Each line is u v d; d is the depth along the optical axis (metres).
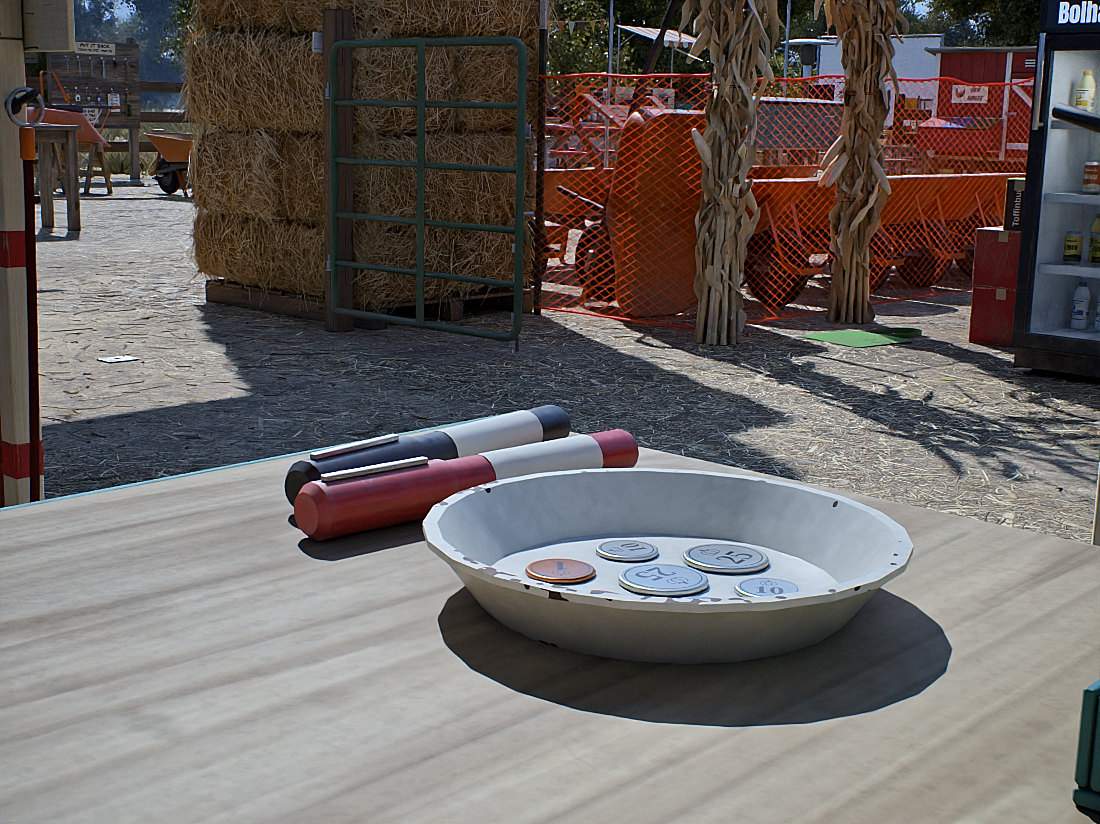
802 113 17.411
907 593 0.401
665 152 6.862
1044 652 0.359
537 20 6.683
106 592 0.386
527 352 5.807
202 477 0.508
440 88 6.321
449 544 0.367
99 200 14.177
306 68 6.293
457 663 0.342
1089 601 0.398
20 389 1.862
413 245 6.380
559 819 0.268
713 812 0.272
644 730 0.308
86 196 14.780
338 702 0.318
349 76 6.026
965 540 0.454
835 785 0.284
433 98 6.318
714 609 0.327
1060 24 5.256
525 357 5.687
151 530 0.443
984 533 0.462
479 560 0.398
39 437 1.856
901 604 0.392
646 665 0.344
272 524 0.453
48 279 7.809
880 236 7.793
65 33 1.733
